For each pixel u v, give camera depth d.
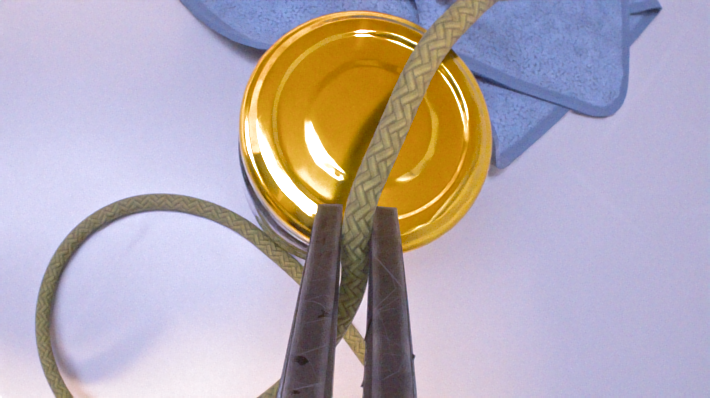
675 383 0.184
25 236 0.161
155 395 0.163
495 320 0.176
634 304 0.183
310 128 0.111
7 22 0.163
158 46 0.169
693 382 0.186
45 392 0.159
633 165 0.186
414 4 0.177
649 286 0.185
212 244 0.168
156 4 0.170
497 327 0.176
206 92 0.170
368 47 0.114
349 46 0.113
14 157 0.162
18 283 0.160
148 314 0.164
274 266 0.169
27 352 0.159
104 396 0.161
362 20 0.113
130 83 0.167
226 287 0.168
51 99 0.164
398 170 0.113
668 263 0.186
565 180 0.182
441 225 0.114
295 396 0.060
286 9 0.172
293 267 0.165
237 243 0.169
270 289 0.169
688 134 0.191
